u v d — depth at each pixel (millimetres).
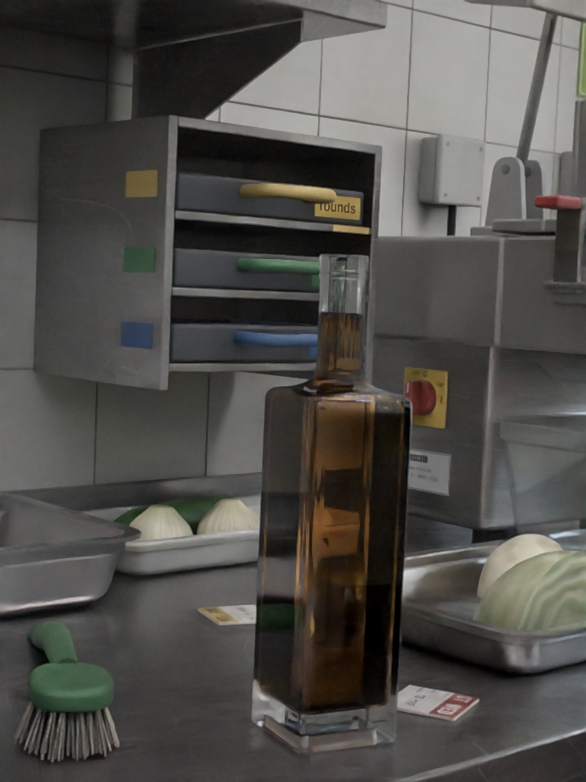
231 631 1088
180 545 1276
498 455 1492
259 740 829
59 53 1389
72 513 1229
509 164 1584
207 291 1256
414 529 1597
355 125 1671
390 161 1716
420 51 1735
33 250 1388
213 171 1517
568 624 1035
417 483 1566
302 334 1289
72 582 1116
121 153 1270
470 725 875
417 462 1565
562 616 1029
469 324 1469
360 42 1664
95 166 1304
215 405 1563
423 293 1520
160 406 1511
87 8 1227
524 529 1630
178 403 1528
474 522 1503
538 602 1006
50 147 1365
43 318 1381
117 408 1473
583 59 1953
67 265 1345
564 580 1027
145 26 1301
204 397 1551
